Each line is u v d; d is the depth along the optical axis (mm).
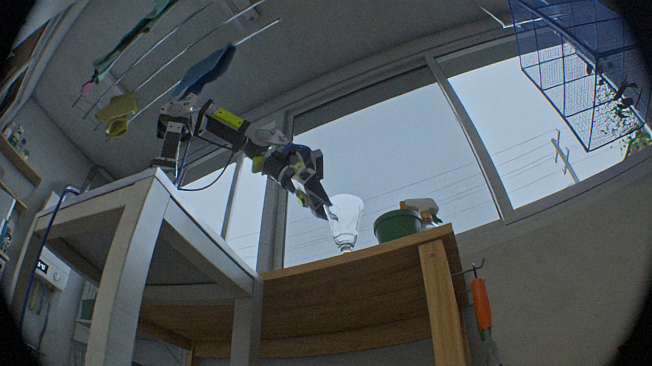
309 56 1911
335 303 695
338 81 1873
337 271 561
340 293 643
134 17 1554
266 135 794
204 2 1570
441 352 372
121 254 266
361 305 705
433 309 420
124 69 1840
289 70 1984
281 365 943
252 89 2081
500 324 714
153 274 550
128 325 236
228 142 816
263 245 1353
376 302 694
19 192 1580
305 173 667
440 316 408
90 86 1499
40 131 1903
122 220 302
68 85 1832
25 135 1715
